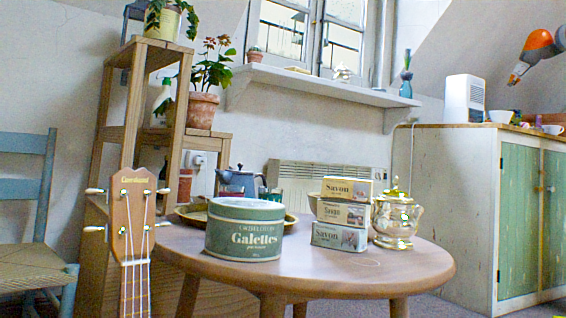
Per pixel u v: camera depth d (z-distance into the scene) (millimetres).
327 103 1966
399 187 2144
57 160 1298
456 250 1831
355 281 530
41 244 1136
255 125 1727
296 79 1605
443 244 1888
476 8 2073
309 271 556
